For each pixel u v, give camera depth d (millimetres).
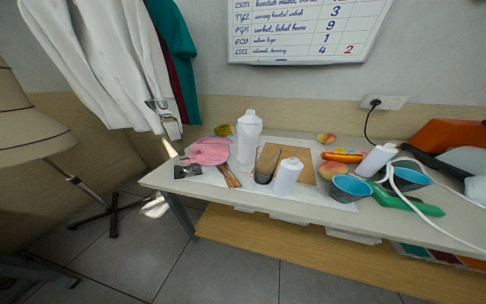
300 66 675
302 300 700
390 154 405
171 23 578
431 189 429
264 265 829
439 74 579
